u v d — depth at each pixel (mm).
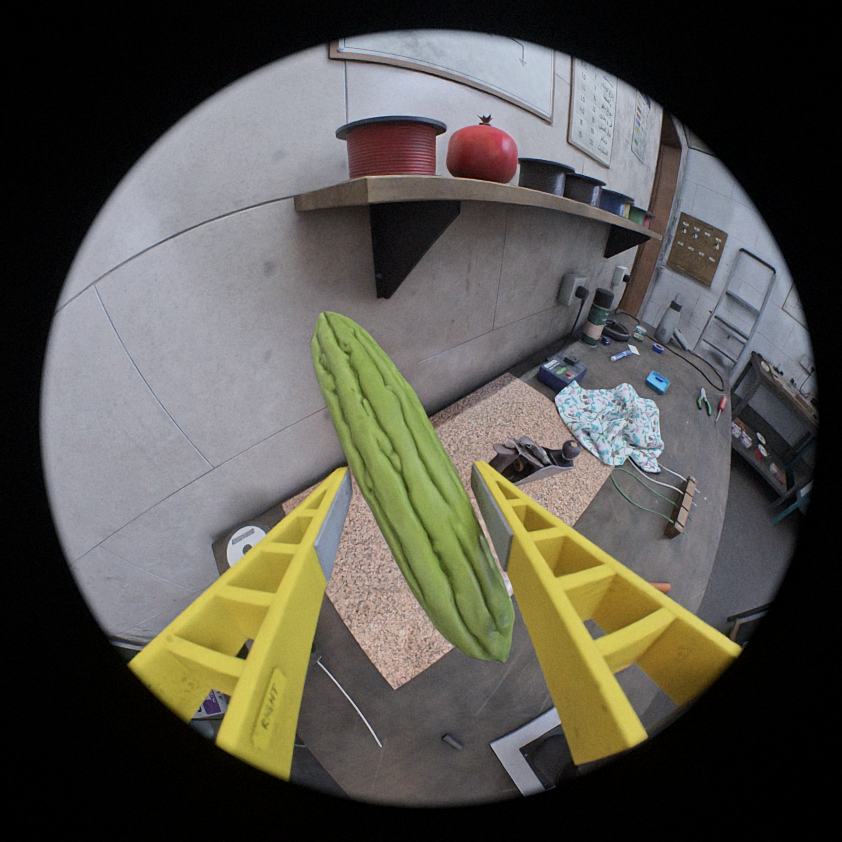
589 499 438
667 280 1600
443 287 418
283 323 289
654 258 1389
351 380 98
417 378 515
